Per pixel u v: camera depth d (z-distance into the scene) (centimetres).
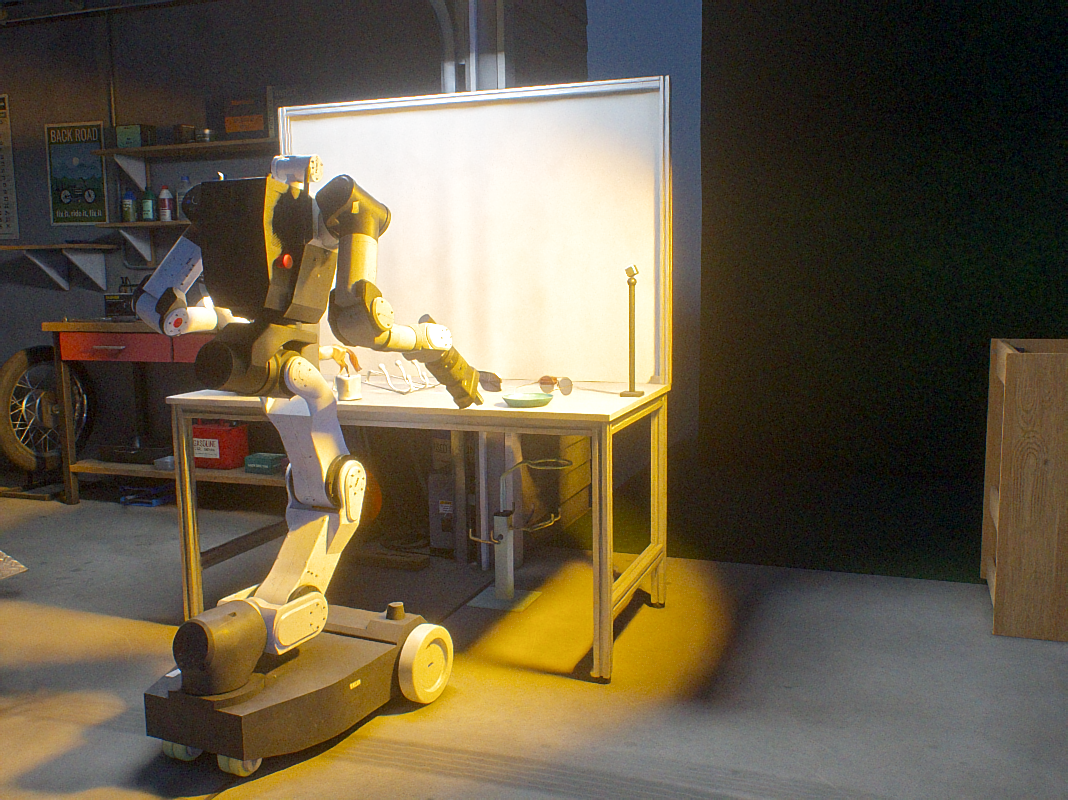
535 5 380.4
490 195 337.1
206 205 230.0
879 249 527.5
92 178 530.8
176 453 311.0
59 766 230.1
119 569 383.1
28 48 535.0
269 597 244.9
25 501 501.1
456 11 357.9
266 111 479.2
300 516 258.6
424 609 332.8
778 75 526.0
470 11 347.8
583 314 331.6
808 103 526.4
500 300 341.1
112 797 216.1
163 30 504.1
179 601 344.6
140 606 340.0
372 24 464.0
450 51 360.5
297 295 232.9
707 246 552.2
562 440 427.5
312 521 256.2
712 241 551.1
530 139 330.2
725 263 549.9
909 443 527.2
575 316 332.5
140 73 512.3
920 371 527.0
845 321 539.0
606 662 269.2
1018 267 498.2
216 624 222.8
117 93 518.8
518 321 340.4
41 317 556.4
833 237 535.4
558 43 407.0
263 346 228.9
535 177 331.2
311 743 229.1
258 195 223.4
